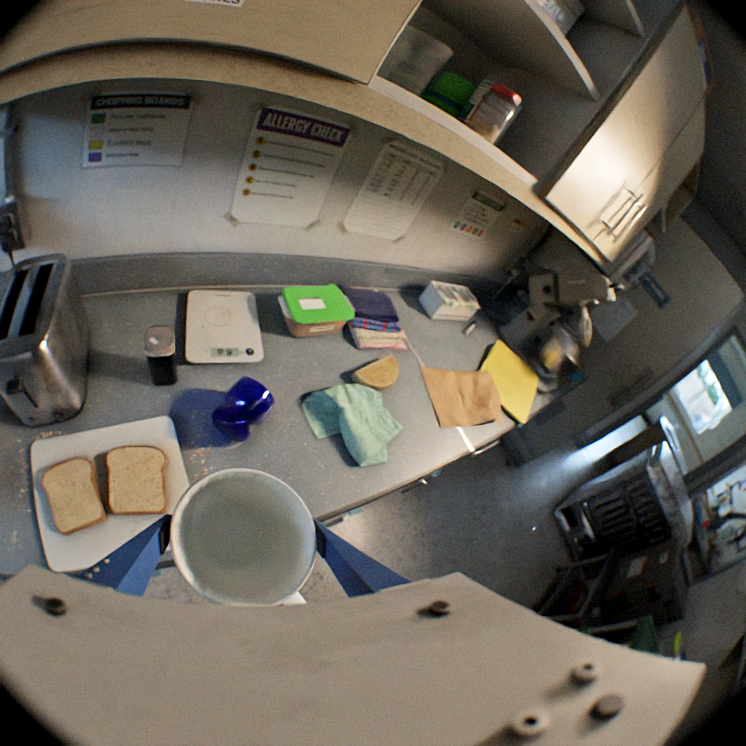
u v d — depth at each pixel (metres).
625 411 2.292
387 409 0.711
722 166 0.674
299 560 0.161
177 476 0.406
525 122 0.436
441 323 1.063
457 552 1.470
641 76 0.217
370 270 0.920
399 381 0.787
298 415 0.597
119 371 0.456
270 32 0.134
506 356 1.073
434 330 1.013
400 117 0.271
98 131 0.268
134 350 0.497
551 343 1.027
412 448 0.672
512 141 0.473
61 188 0.296
